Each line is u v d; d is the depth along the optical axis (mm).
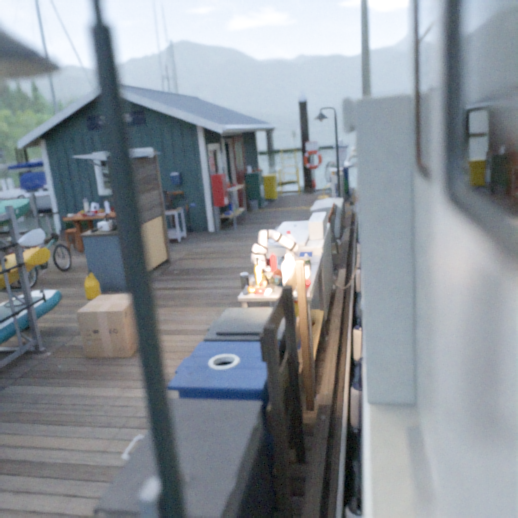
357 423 3777
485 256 330
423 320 1678
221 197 10792
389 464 1754
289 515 2556
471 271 636
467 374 689
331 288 5987
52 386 4523
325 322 5410
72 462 3383
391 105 1823
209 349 2971
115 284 7284
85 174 11642
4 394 4445
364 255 1984
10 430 3851
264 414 2571
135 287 1108
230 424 2132
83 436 3678
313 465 2917
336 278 6946
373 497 1606
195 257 8978
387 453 1814
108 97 1012
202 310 6151
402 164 1867
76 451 3503
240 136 14183
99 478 3192
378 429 1961
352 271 7384
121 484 1817
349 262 7814
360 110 1849
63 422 3893
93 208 10446
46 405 4181
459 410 763
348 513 2566
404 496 1598
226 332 3163
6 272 4829
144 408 3989
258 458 2145
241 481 1895
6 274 4828
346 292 6325
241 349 2930
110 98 1013
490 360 337
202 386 2534
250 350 2905
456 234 731
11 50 979
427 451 1712
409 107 1812
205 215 11280
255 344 2982
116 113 1022
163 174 11241
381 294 2010
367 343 2075
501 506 529
